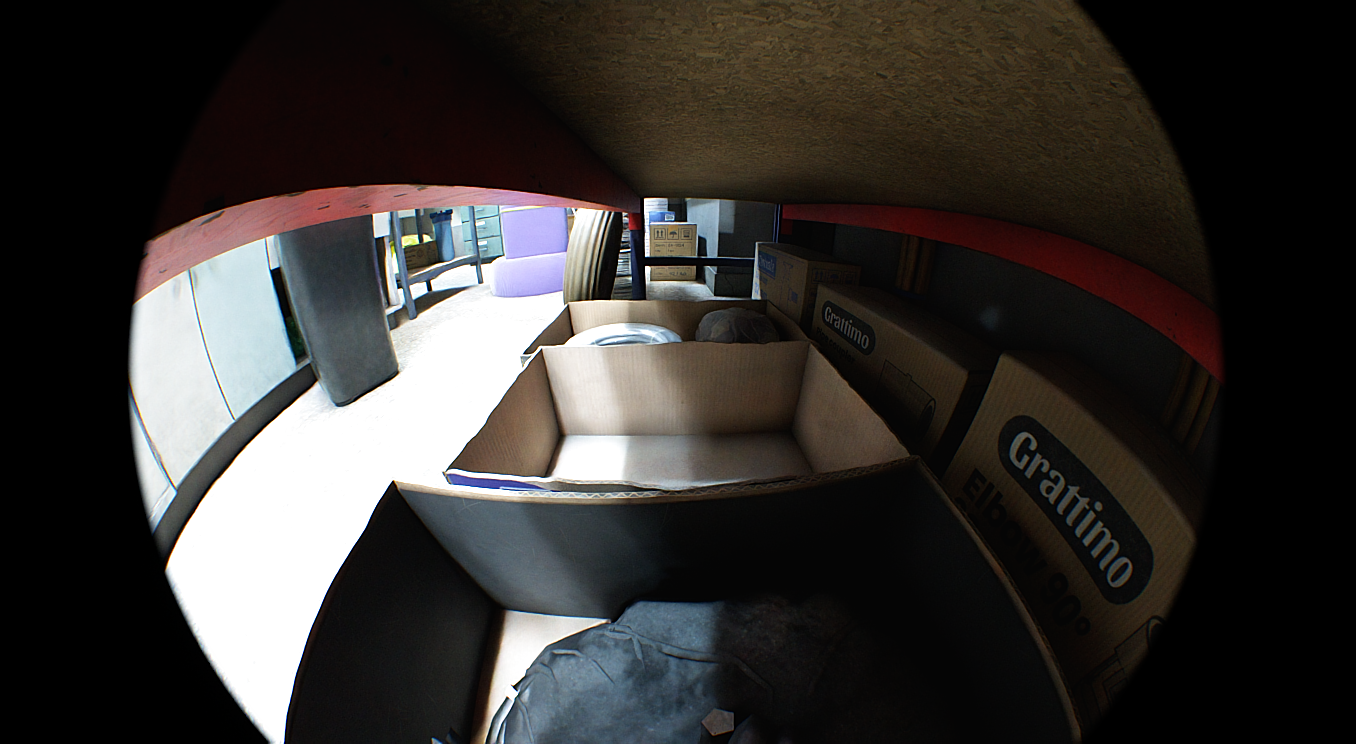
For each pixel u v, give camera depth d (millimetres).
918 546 162
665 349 440
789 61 78
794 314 750
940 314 604
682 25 61
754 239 1245
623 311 724
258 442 342
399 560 137
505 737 74
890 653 101
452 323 1084
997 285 422
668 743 71
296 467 331
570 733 73
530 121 108
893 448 254
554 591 217
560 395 470
